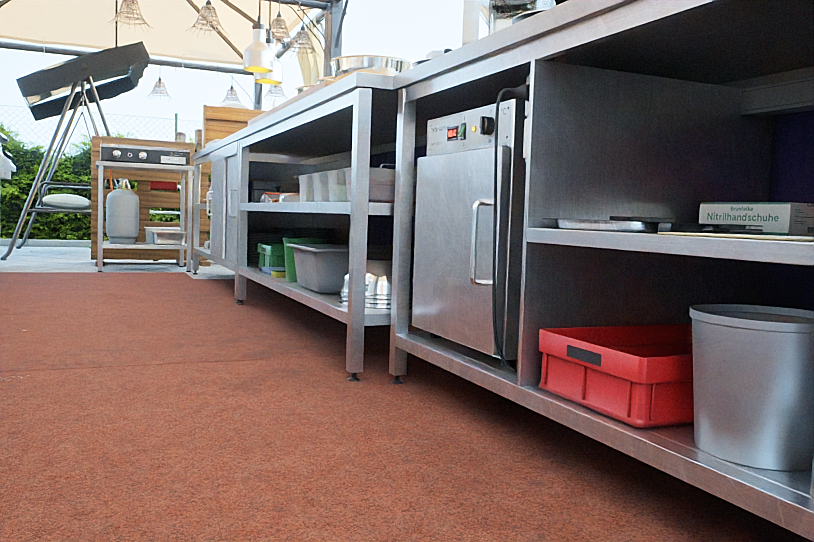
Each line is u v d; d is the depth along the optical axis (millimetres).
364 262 2056
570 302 1484
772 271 1709
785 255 894
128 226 5331
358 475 1325
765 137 1671
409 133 2013
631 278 1543
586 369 1297
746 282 1680
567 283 1477
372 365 2297
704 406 1063
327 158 4459
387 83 2032
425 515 1158
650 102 1529
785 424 989
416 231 1980
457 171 1759
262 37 4387
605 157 1492
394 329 2047
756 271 1690
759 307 1170
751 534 1130
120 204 5295
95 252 5831
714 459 1038
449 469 1374
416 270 1978
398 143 2029
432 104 2278
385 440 1537
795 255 882
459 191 1749
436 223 1865
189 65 7910
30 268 5336
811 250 862
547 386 1404
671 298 1592
